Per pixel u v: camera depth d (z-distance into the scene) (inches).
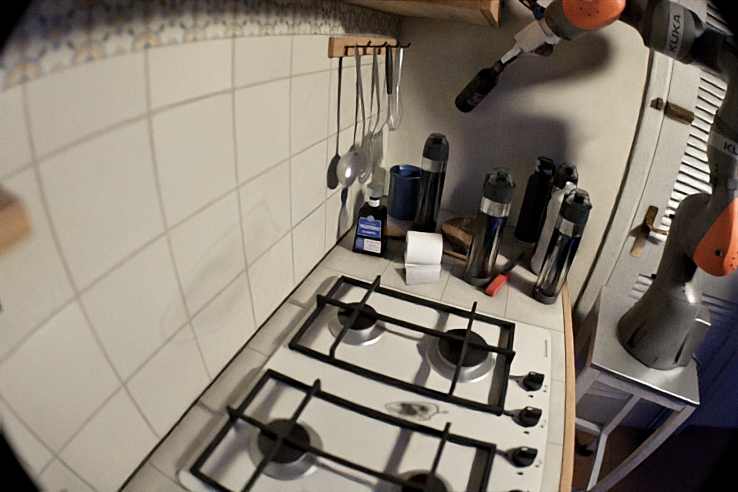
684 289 25.82
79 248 11.49
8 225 5.03
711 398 43.08
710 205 21.77
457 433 20.49
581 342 43.30
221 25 15.41
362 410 21.19
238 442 18.69
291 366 24.41
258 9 17.43
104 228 12.63
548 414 21.47
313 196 31.19
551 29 26.49
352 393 22.92
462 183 45.88
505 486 17.01
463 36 37.14
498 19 29.97
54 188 9.76
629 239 40.12
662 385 25.94
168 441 17.87
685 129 30.82
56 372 10.58
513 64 36.62
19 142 7.73
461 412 21.90
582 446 49.95
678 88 29.10
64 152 9.81
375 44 30.29
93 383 12.73
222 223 20.64
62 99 8.99
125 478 14.53
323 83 27.32
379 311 30.07
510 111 39.41
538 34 27.53
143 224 14.82
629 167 36.04
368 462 18.58
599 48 31.55
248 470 17.18
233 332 24.20
